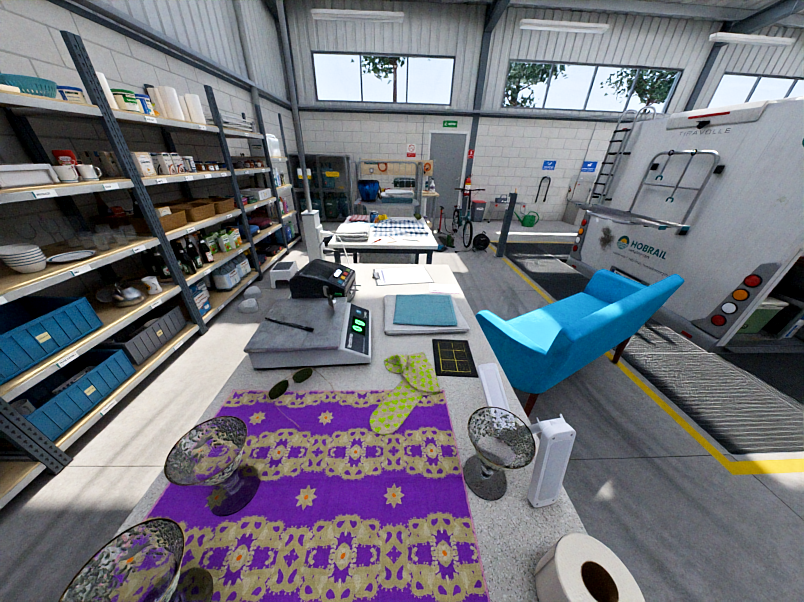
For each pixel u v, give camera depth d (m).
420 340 0.923
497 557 0.420
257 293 2.945
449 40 5.351
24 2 1.551
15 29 1.518
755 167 2.102
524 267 4.025
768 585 0.997
